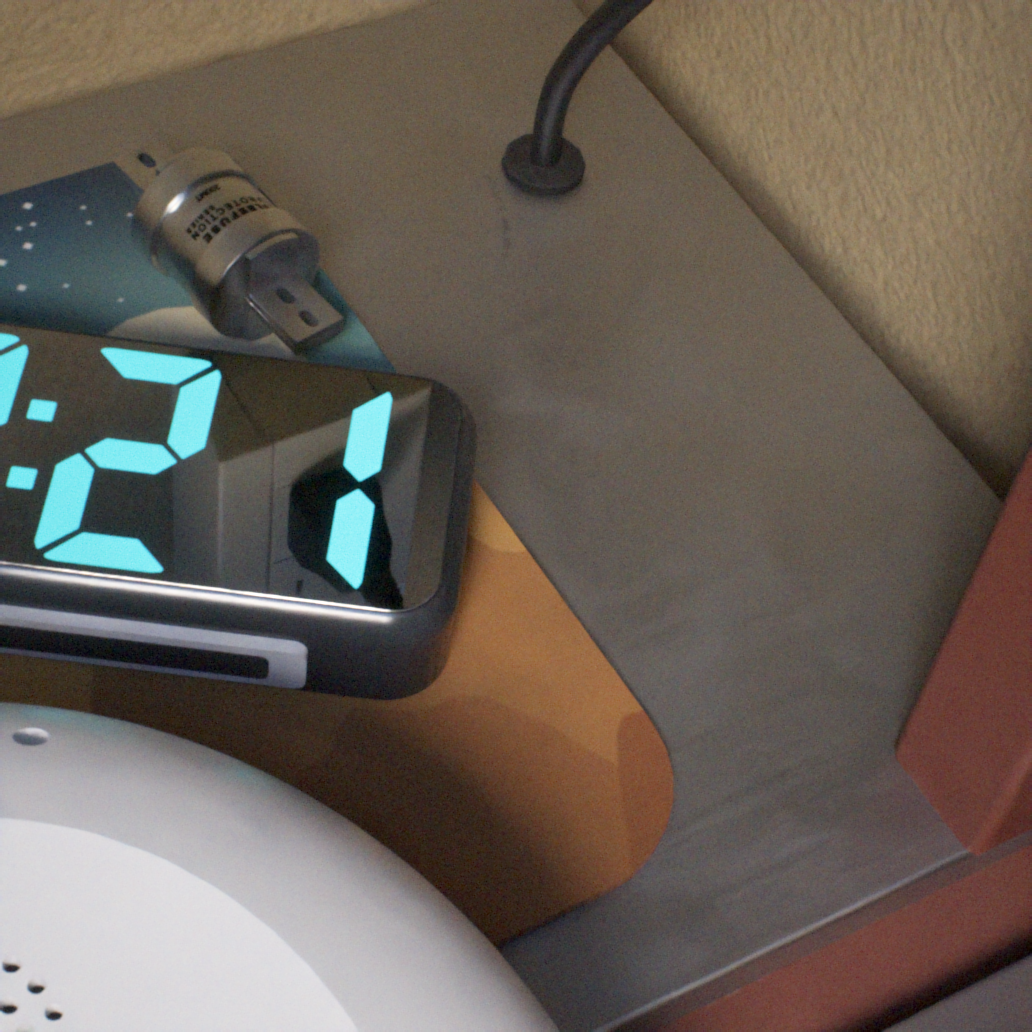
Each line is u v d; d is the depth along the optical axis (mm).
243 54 588
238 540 422
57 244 501
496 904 409
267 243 468
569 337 505
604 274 519
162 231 479
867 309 584
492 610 451
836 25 554
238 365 448
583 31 500
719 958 411
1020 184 513
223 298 472
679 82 627
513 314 508
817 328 516
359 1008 302
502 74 559
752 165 609
